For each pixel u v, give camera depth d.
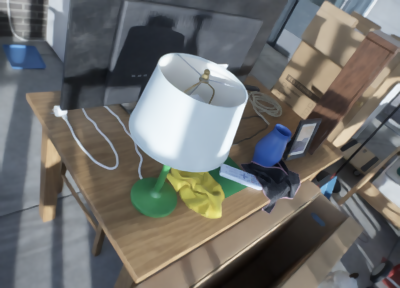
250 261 1.643
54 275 1.340
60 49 2.503
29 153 1.770
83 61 0.895
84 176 0.894
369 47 1.224
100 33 0.867
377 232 2.540
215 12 1.084
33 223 1.475
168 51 1.057
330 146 1.689
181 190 0.993
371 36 1.197
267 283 1.738
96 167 0.937
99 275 1.418
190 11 0.994
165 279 0.838
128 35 0.903
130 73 1.015
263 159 1.199
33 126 1.935
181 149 0.639
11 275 1.273
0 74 2.175
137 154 1.049
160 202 0.904
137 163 1.018
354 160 3.117
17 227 1.431
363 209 2.718
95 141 1.017
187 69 0.770
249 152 1.328
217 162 0.709
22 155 1.741
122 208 0.864
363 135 4.064
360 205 2.748
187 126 0.611
